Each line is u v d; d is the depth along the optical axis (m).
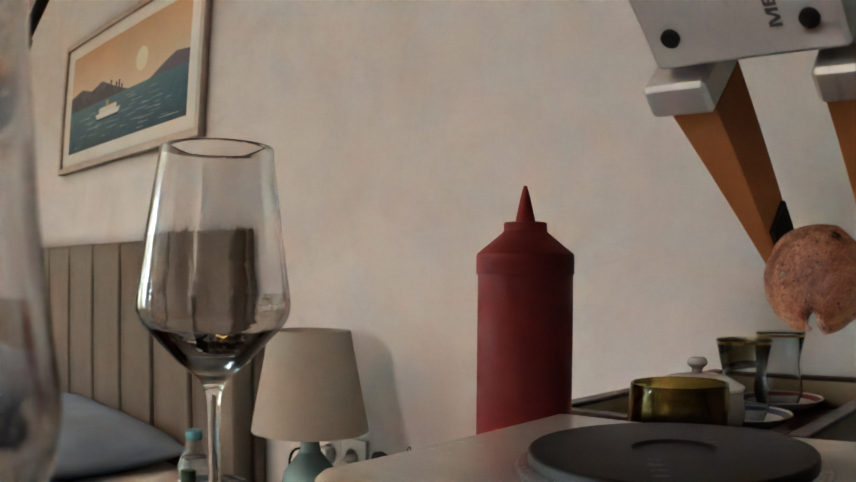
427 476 0.377
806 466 0.330
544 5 1.255
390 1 1.517
